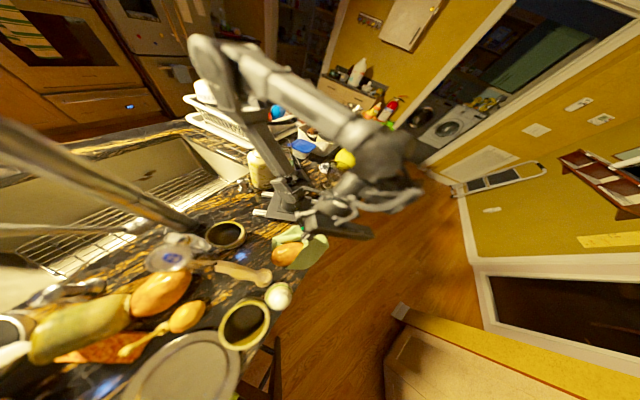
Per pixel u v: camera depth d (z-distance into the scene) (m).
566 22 2.212
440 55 1.619
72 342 0.202
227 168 0.691
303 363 0.879
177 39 1.378
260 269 0.365
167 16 1.250
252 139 0.283
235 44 0.189
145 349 0.258
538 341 1.018
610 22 2.095
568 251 1.170
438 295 1.354
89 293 0.273
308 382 0.839
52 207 0.457
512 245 1.485
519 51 2.407
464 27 1.426
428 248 1.666
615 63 1.224
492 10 1.306
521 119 1.677
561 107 1.500
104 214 0.567
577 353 0.887
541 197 1.561
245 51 0.183
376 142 0.159
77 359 0.228
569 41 2.179
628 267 0.938
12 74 1.030
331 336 0.987
